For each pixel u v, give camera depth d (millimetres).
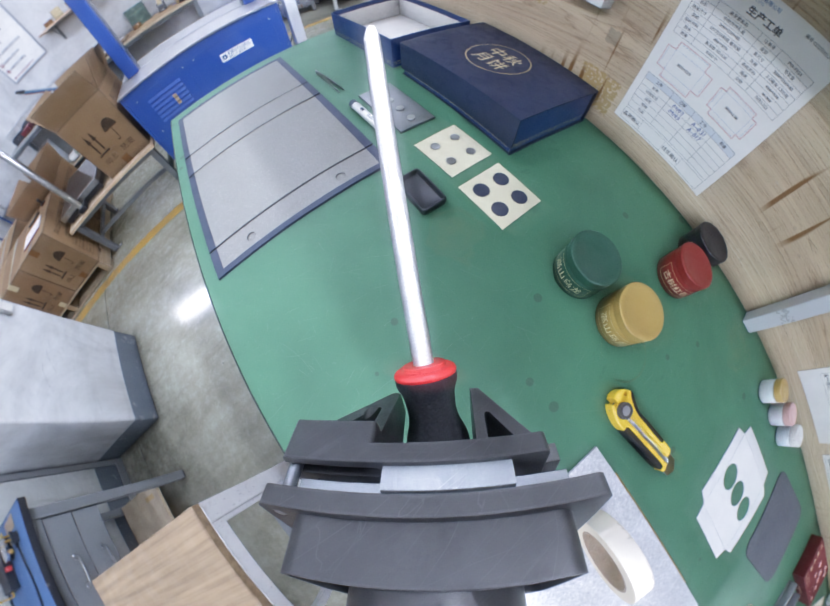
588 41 302
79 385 614
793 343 250
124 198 1363
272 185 363
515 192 364
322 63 460
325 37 501
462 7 419
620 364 307
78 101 489
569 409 294
